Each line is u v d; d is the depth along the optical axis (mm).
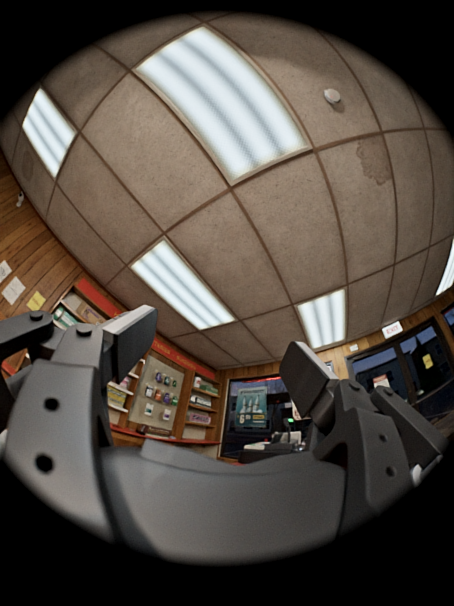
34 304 933
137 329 58
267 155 740
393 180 572
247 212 1025
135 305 1925
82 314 1310
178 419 1828
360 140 498
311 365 57
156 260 1386
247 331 1986
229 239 1184
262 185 883
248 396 2439
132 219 1133
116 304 1865
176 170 864
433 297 1101
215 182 907
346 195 792
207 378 2569
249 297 1573
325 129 538
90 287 1577
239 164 804
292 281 1373
